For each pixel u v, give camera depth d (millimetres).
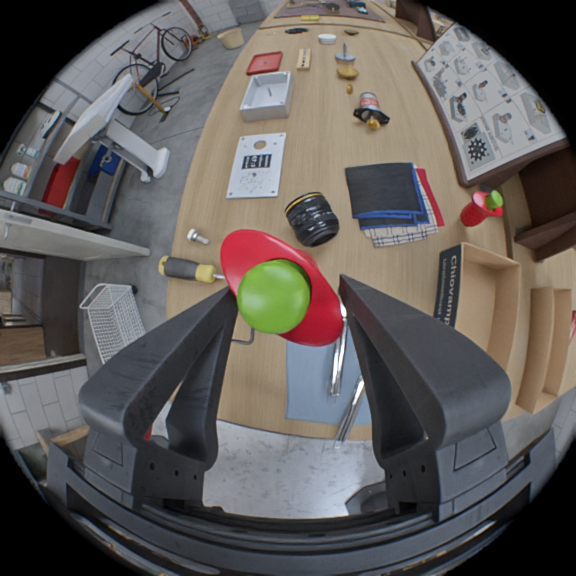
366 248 308
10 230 322
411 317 56
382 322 56
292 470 422
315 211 263
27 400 606
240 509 441
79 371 1336
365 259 308
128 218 1355
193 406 68
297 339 87
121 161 1280
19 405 484
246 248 84
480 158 217
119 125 795
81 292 1459
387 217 289
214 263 345
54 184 711
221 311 84
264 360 328
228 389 336
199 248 351
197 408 68
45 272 1713
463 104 202
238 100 354
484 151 203
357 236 310
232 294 95
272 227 331
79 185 1150
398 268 299
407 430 59
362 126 310
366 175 293
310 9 327
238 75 360
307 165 325
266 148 332
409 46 279
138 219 1332
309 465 416
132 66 762
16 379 539
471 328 271
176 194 1277
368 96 274
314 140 324
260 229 334
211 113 363
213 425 70
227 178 347
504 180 219
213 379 74
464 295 275
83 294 1451
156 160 1240
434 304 288
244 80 356
